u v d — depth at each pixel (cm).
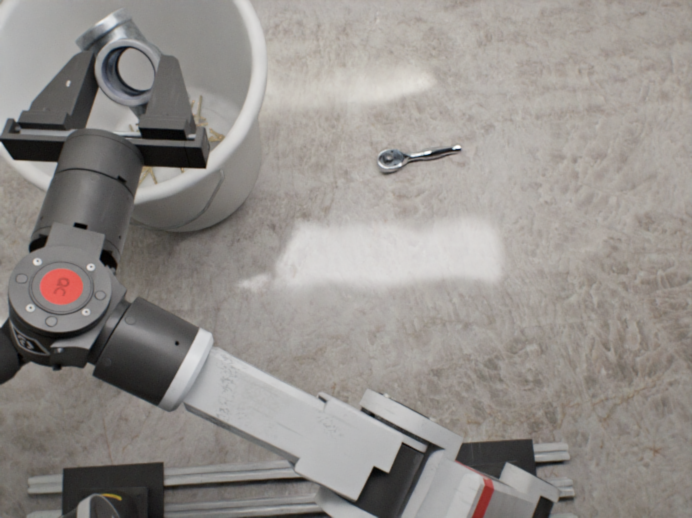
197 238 86.9
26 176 59.8
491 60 92.3
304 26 93.5
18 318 35.5
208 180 67.0
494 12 93.9
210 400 39.6
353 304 85.0
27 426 81.8
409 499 45.3
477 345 83.8
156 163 46.4
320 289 85.4
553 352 83.6
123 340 37.3
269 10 94.1
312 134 90.0
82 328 36.3
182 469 78.7
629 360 83.4
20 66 66.9
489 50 92.7
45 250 37.3
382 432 42.0
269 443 40.3
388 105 90.9
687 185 88.4
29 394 82.6
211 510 78.0
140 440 81.4
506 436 81.4
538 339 84.0
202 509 77.8
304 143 89.7
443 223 87.3
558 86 91.5
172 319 39.6
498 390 82.6
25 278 36.1
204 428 81.7
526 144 89.7
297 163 89.1
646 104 90.9
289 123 90.4
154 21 76.0
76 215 39.5
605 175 88.7
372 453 41.7
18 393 82.6
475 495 44.9
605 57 92.4
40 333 35.8
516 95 91.2
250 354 83.6
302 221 87.4
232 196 79.3
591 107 90.8
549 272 85.8
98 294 37.4
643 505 79.7
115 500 73.4
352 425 41.6
